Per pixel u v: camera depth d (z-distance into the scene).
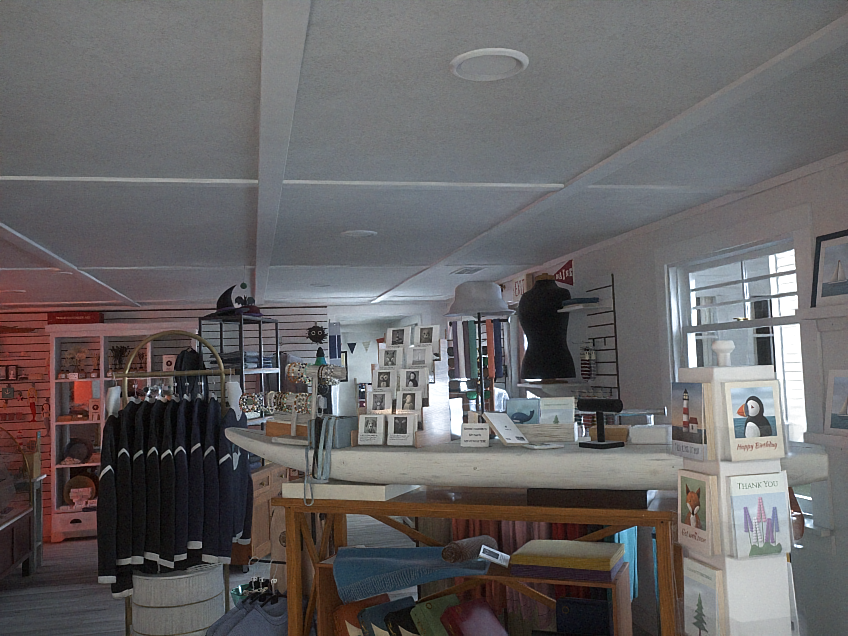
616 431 2.548
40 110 2.087
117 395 4.053
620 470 2.255
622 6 1.600
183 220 3.651
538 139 2.538
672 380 4.043
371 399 2.779
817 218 2.995
